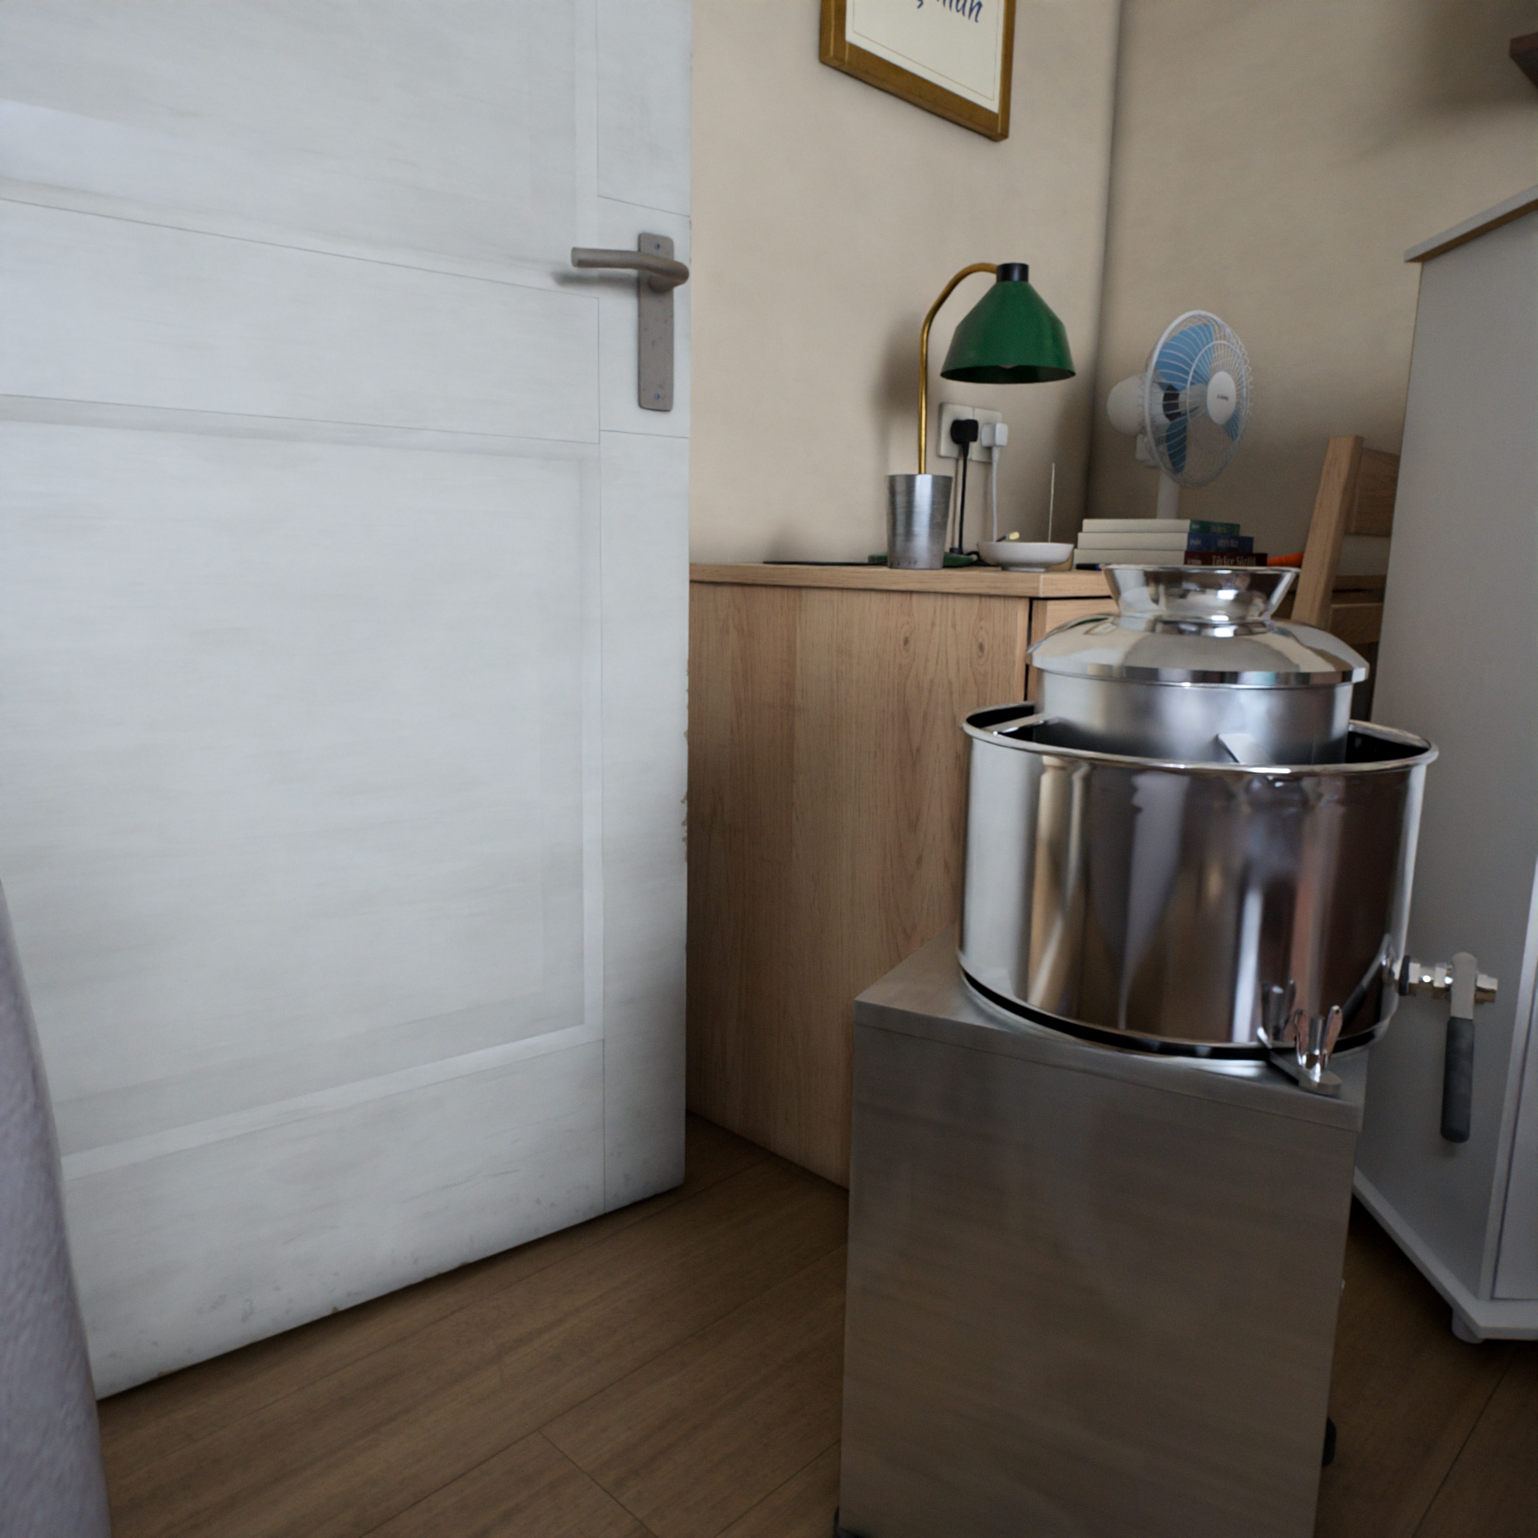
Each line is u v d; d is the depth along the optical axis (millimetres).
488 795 1203
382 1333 1168
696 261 1492
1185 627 767
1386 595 1369
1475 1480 1011
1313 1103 705
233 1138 1096
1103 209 2135
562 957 1293
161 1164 1061
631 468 1241
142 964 1029
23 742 951
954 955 935
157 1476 986
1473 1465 1027
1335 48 1857
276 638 1055
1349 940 735
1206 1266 751
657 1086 1387
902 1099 834
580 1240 1330
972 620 1225
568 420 1190
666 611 1294
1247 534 2036
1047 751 750
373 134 1041
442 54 1066
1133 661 756
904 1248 851
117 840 1003
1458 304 1234
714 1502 969
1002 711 958
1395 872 750
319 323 1034
